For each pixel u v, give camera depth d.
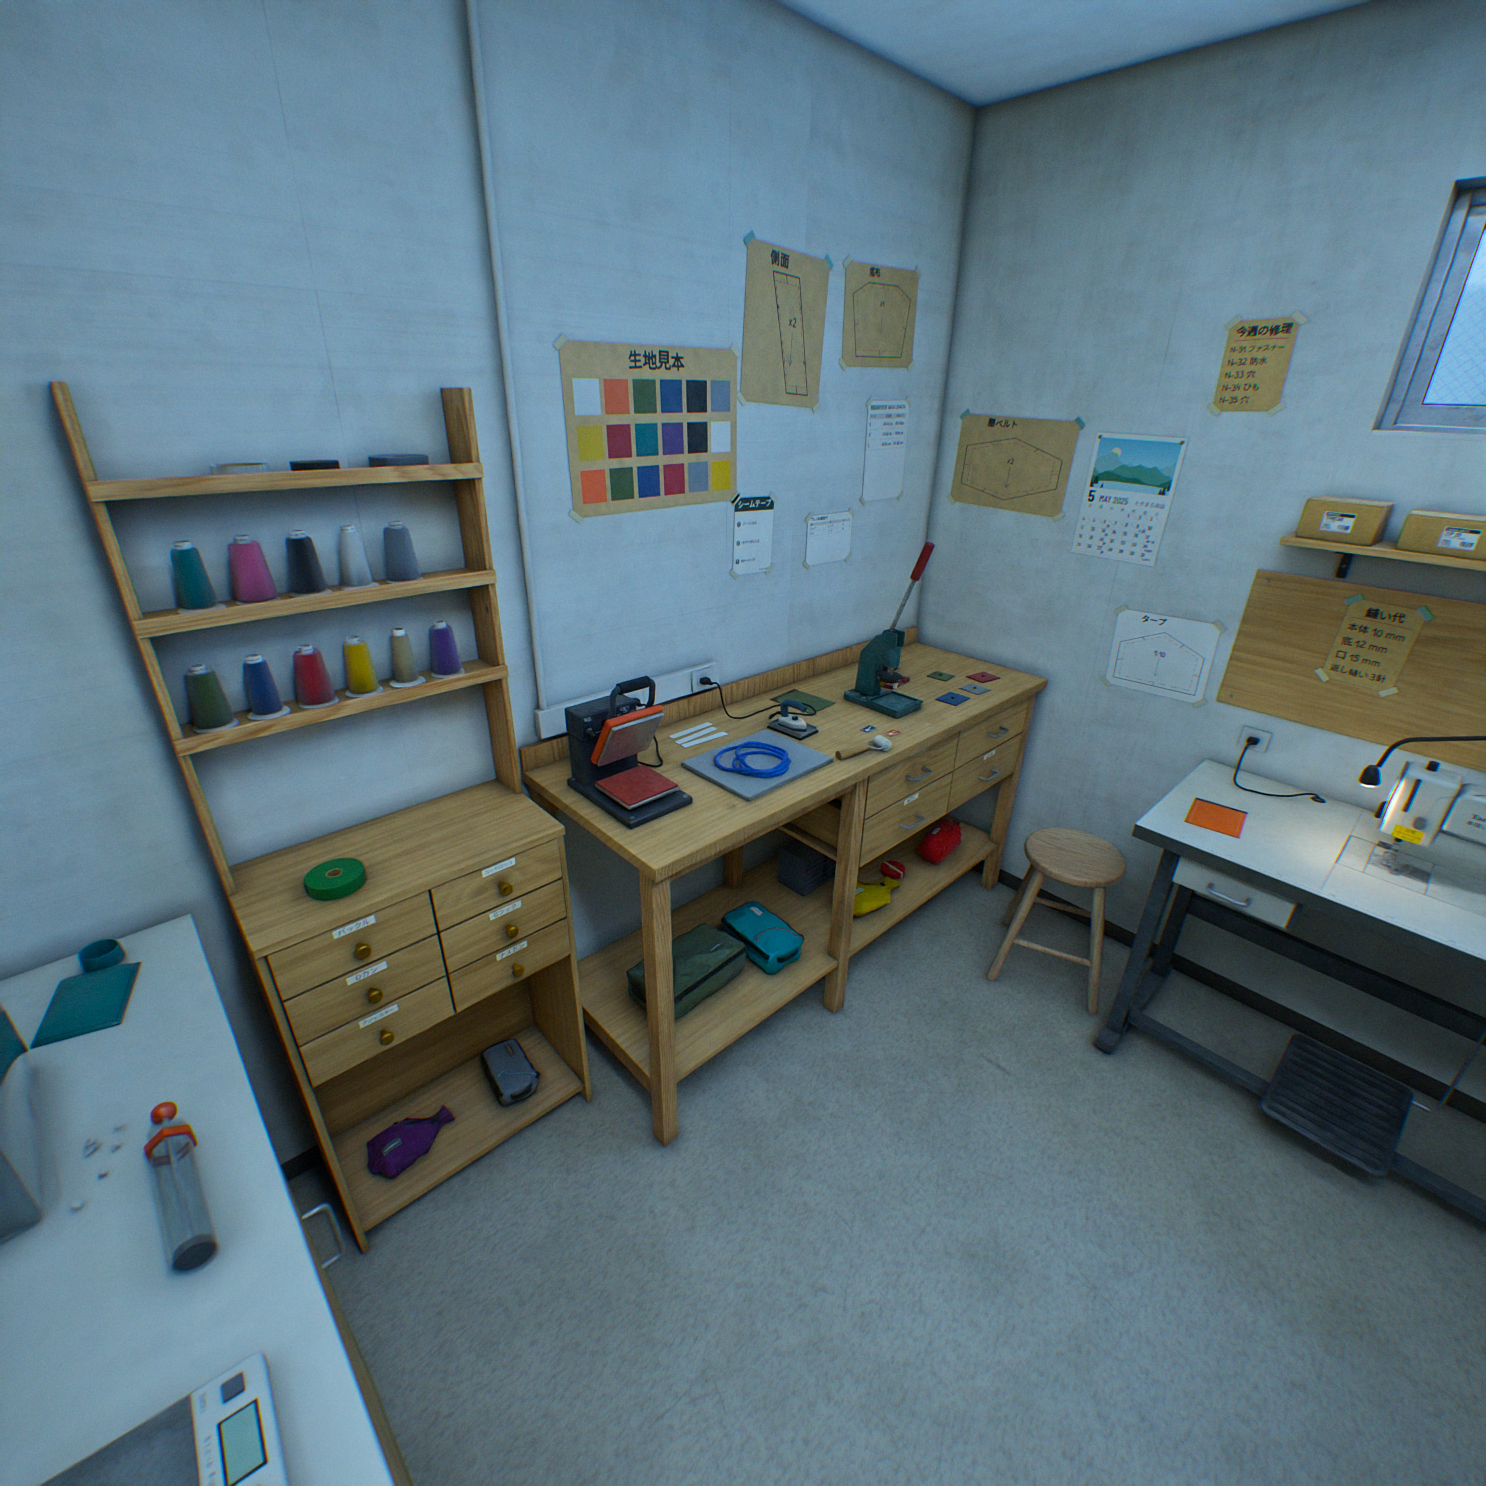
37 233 0.939
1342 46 1.502
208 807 1.307
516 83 1.264
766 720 2.036
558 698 1.751
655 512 1.768
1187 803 1.867
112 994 1.115
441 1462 1.219
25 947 1.183
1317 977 2.051
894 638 2.036
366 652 1.340
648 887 1.440
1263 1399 1.314
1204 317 1.822
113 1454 0.613
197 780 1.186
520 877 1.481
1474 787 1.500
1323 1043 2.084
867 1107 1.879
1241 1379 1.343
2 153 0.895
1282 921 1.599
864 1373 1.351
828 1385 1.333
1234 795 1.910
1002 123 2.035
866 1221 1.611
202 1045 1.053
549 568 1.622
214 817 1.319
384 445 1.313
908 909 2.302
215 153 1.032
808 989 2.258
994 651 2.530
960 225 2.184
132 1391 0.677
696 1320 1.428
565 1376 1.338
